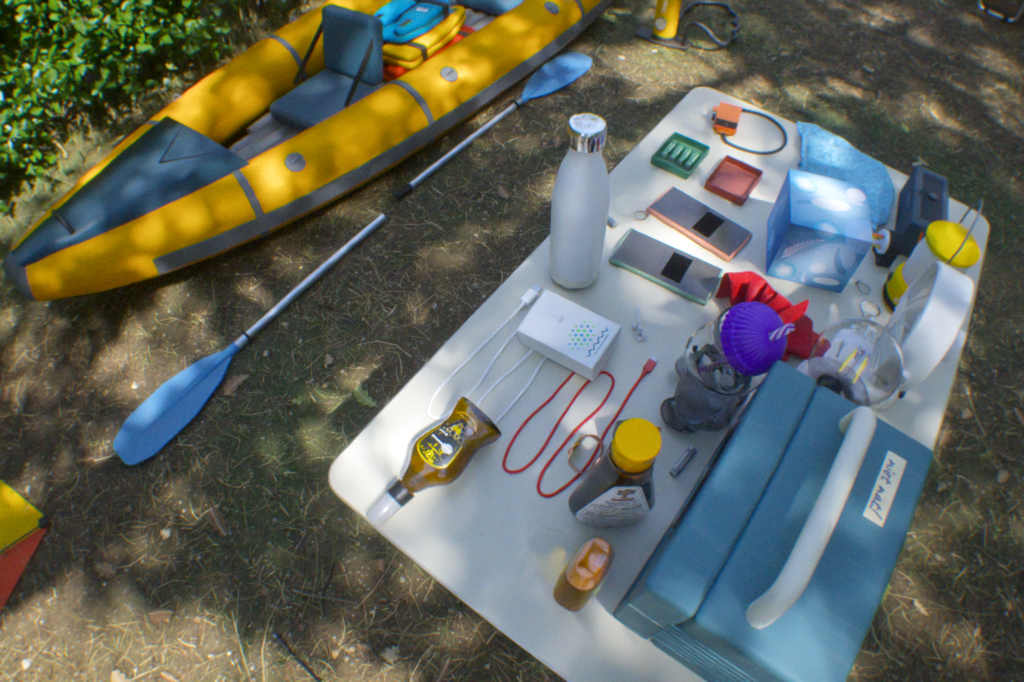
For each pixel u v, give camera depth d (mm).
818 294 783
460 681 1138
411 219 1888
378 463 679
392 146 1857
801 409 483
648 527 620
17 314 1771
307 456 1443
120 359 1634
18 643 1174
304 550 1309
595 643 556
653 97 2218
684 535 430
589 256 740
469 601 587
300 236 1875
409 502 651
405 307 1689
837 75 2309
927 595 1150
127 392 1572
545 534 623
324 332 1654
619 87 2264
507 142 2087
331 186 1772
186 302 1747
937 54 2443
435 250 1806
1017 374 1448
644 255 822
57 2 1815
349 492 660
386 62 2191
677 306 783
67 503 1384
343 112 1818
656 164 938
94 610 1227
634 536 615
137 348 1659
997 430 1358
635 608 479
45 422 1526
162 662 1160
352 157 1779
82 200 1605
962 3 2806
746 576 409
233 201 1623
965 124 2111
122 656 1168
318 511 1361
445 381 732
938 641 1090
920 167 830
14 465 1450
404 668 1157
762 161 945
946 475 1306
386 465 677
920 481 437
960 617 1111
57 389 1589
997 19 2713
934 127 2101
